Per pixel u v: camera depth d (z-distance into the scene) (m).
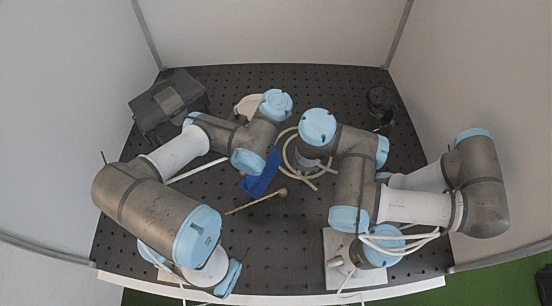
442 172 0.325
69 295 0.697
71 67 0.501
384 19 0.836
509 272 1.043
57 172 0.464
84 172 0.574
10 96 0.311
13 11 0.273
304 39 0.950
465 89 0.527
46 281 0.592
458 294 1.042
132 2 0.742
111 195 0.223
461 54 0.525
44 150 0.421
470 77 0.501
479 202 0.232
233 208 0.660
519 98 0.340
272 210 0.656
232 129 0.399
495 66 0.403
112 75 0.701
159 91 0.706
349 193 0.311
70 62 0.494
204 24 0.883
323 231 0.604
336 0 0.788
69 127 0.513
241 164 0.384
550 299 0.743
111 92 0.705
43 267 0.597
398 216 0.284
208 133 0.397
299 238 0.607
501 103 0.397
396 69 0.951
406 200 0.282
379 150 0.355
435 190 0.348
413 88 0.820
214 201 0.673
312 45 0.975
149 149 0.785
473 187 0.252
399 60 0.915
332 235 0.595
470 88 0.505
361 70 1.034
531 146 0.311
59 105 0.470
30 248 0.330
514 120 0.359
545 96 0.269
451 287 1.079
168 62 1.043
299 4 0.812
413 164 0.733
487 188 0.233
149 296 1.116
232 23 0.885
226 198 0.679
